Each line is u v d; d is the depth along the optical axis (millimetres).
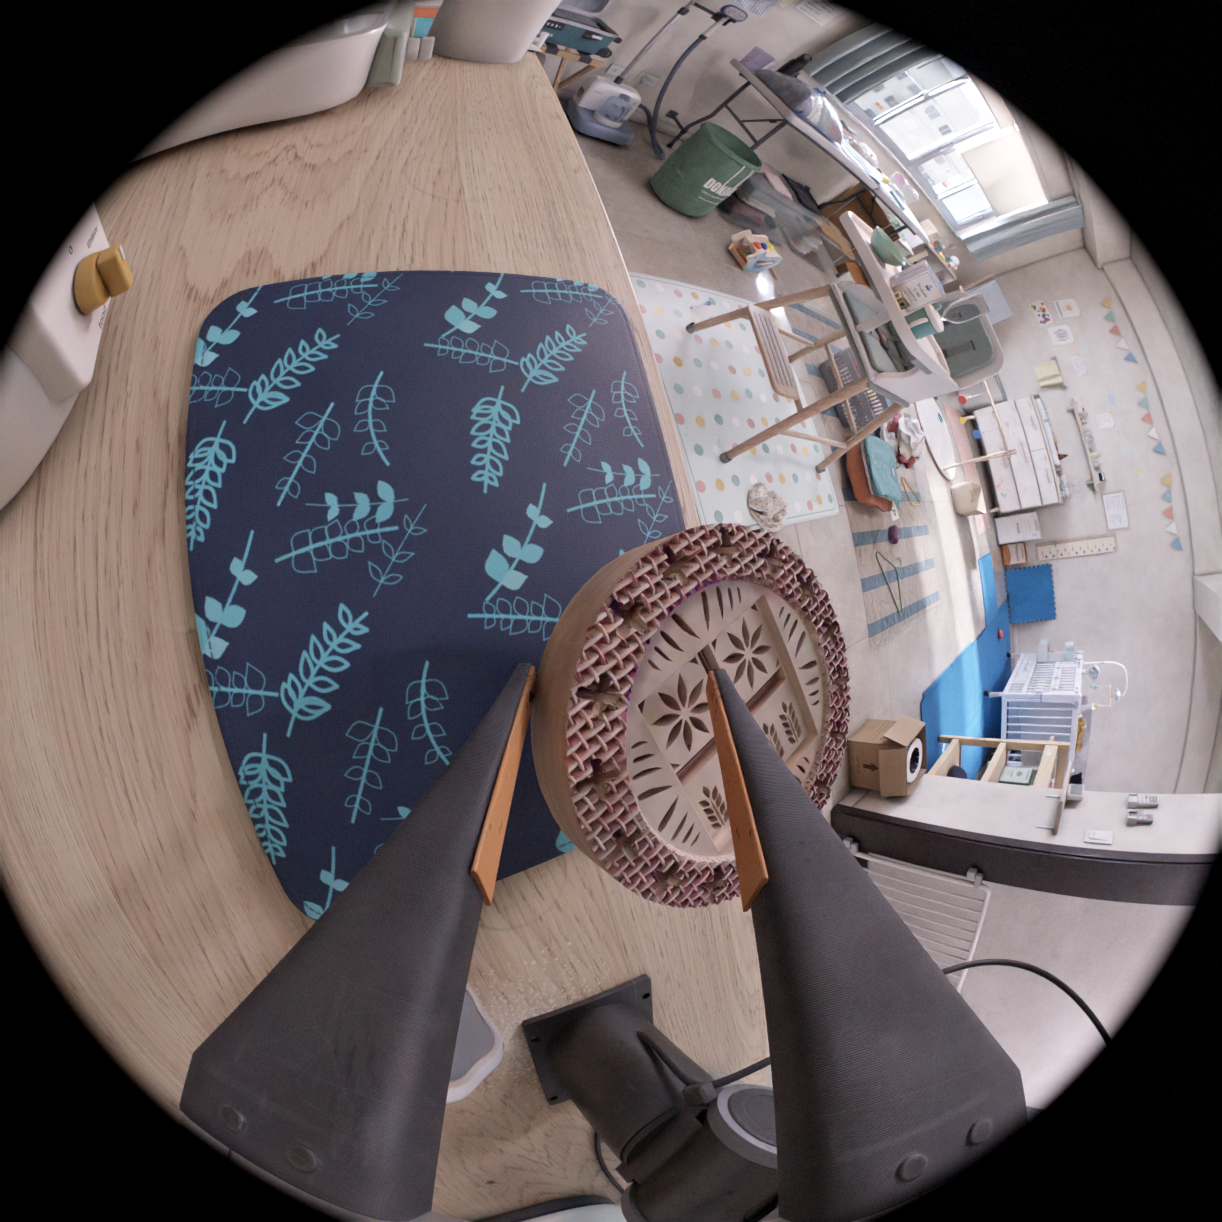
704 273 1505
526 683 114
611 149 1342
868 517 1906
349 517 151
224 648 125
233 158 98
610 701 109
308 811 136
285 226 129
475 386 177
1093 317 1797
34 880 53
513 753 95
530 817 179
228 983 105
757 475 1511
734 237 1482
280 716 135
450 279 171
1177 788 1608
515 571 183
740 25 650
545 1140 162
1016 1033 781
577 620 117
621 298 224
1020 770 1727
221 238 111
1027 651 3618
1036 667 2912
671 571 121
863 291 998
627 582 111
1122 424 1998
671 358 1358
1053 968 748
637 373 220
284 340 134
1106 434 2219
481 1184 130
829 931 52
